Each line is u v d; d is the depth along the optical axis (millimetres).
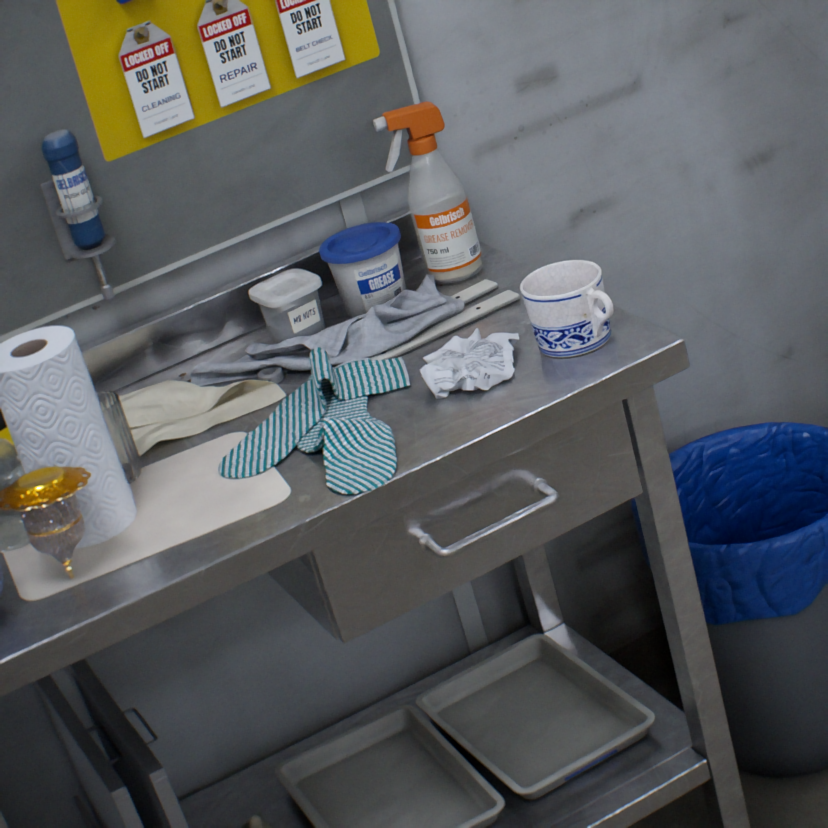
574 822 2380
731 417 2993
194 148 2421
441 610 2798
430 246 2492
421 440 2120
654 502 2289
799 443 2840
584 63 2706
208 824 2532
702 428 2968
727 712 2758
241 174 2462
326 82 2493
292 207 2510
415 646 2790
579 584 2917
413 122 2447
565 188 2738
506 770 2508
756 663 2676
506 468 2143
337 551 2056
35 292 2354
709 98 2830
